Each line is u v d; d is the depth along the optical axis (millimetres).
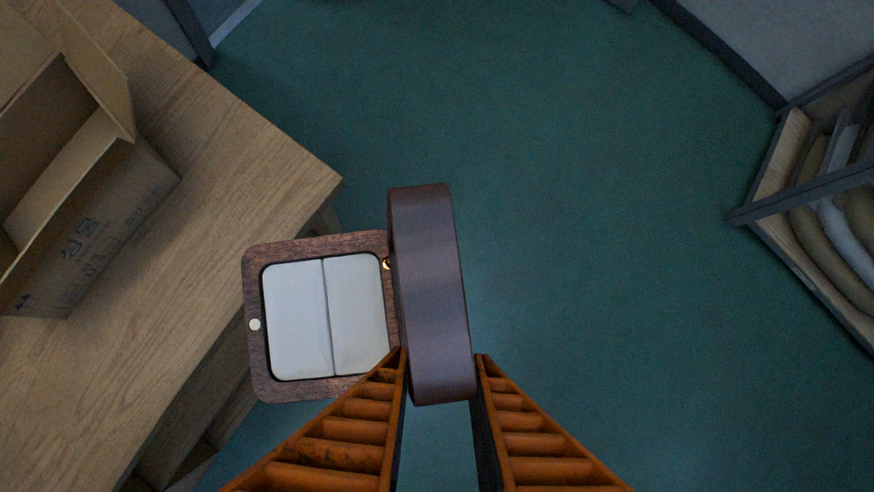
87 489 432
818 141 1331
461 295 136
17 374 442
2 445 428
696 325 1406
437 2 1493
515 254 1392
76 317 459
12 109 378
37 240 303
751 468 1353
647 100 1503
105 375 454
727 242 1456
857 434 1401
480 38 1484
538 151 1443
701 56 1555
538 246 1400
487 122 1443
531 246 1399
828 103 1342
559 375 1352
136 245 477
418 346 133
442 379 132
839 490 1365
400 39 1462
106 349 458
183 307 473
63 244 376
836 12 1090
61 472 431
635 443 1339
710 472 1342
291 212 496
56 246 368
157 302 471
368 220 1372
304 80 1418
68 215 339
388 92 1432
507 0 1515
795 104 1401
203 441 1148
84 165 480
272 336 191
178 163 494
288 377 188
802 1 1138
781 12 1219
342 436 108
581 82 1490
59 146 473
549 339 1364
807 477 1363
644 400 1360
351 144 1400
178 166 493
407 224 138
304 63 1426
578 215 1424
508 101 1459
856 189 1049
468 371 133
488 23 1495
